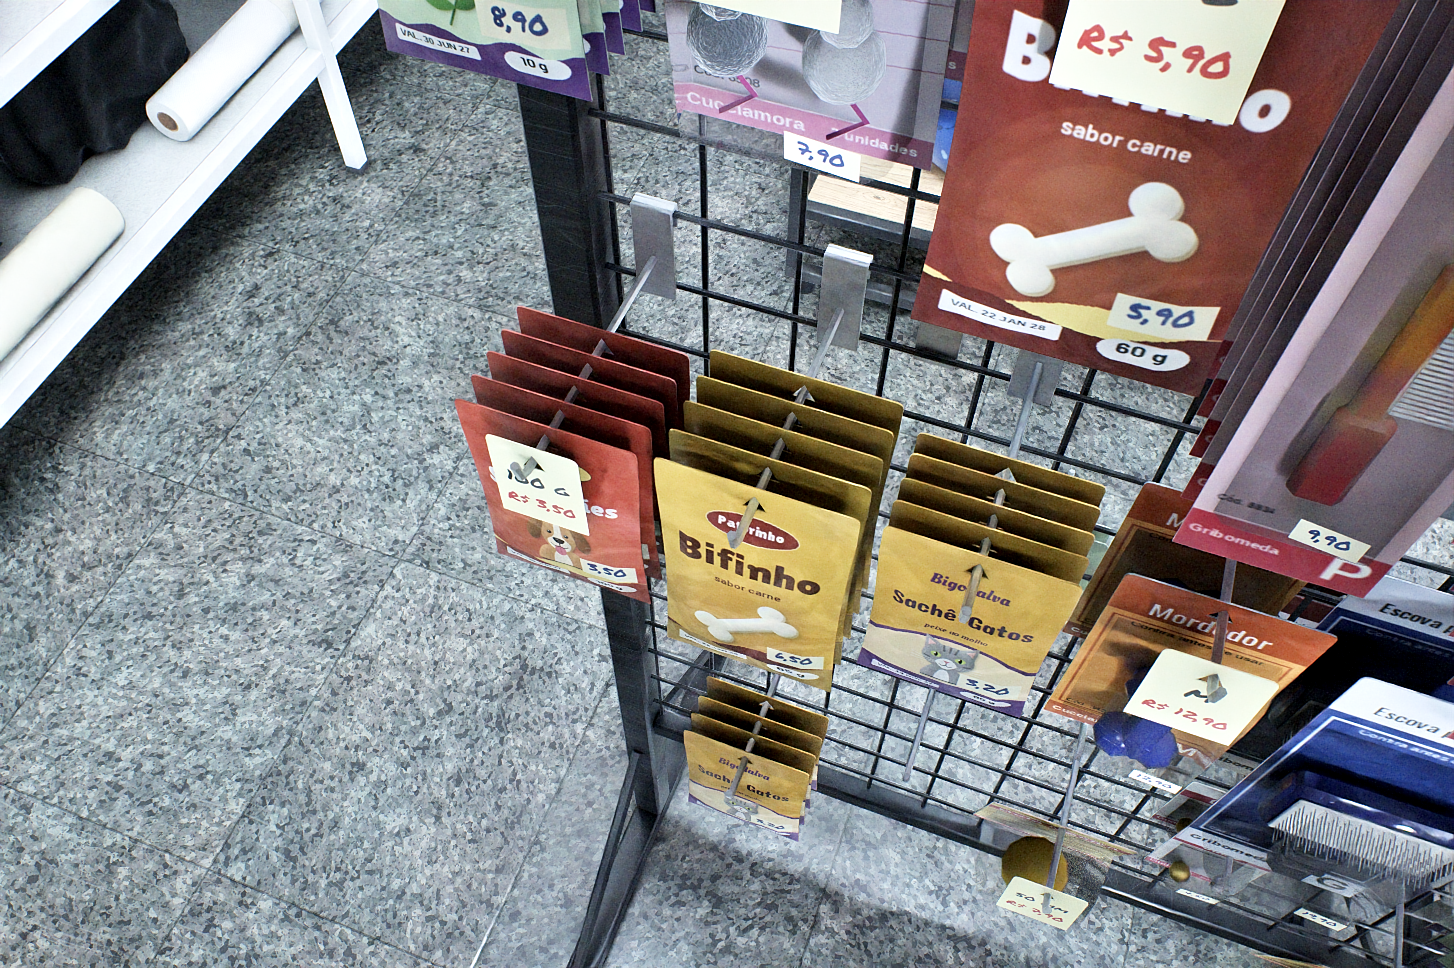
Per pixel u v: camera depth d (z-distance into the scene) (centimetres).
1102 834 98.0
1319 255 36.3
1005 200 34.6
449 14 37.9
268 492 158.8
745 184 192.5
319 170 193.9
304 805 135.0
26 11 131.6
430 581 151.3
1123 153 32.0
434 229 186.5
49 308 144.3
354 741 139.3
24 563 152.5
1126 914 128.7
